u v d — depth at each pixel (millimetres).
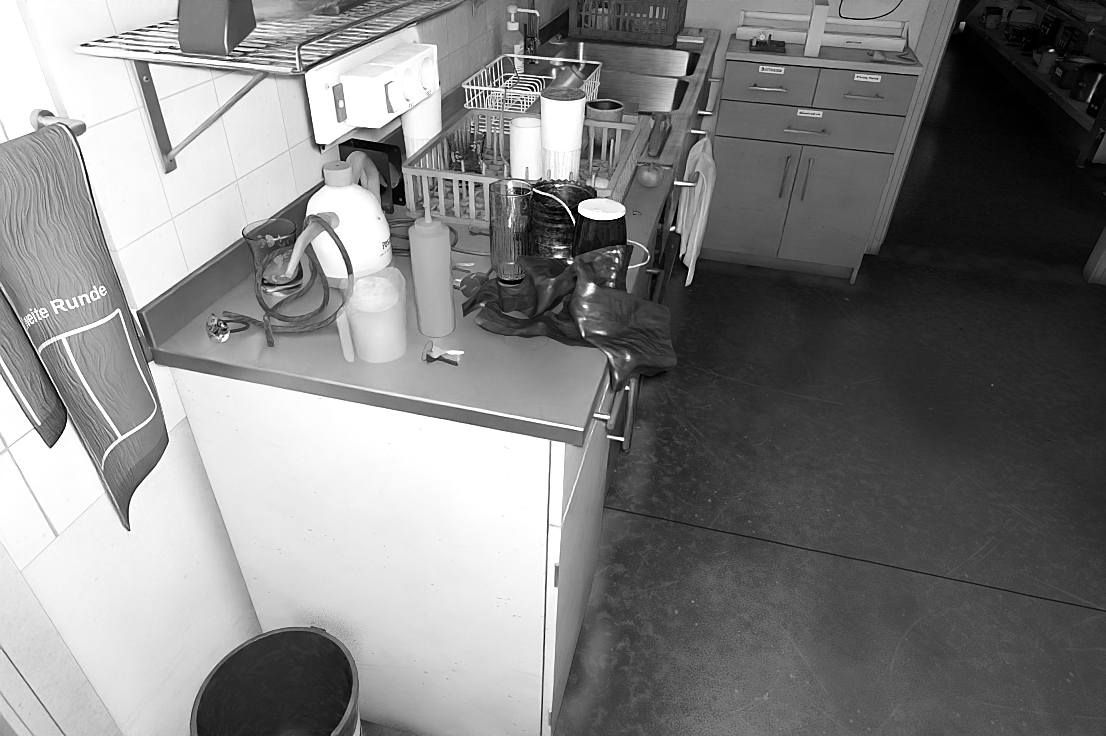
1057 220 3687
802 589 1788
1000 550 1904
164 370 1052
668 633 1678
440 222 963
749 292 3002
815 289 3036
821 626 1703
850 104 2675
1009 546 1916
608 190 1258
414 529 1089
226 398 1029
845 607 1748
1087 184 4115
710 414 2340
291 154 1243
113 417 865
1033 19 6596
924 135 4782
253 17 797
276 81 1169
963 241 3456
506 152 1657
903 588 1798
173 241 1006
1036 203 3866
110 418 861
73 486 927
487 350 1018
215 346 1010
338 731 1134
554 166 1439
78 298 794
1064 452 2229
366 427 988
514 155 1467
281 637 1283
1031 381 2531
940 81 5973
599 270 1096
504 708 1321
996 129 4928
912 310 2913
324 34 766
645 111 1973
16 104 769
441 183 1325
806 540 1917
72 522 935
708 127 3190
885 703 1551
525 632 1167
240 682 1273
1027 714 1538
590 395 939
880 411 2373
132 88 895
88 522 966
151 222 961
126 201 915
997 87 5857
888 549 1898
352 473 1052
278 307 1087
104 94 857
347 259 1033
